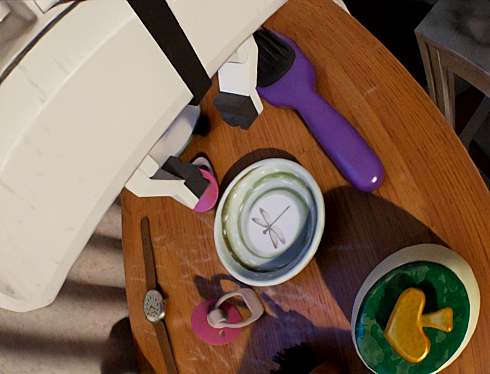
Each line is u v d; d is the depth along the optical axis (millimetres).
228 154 286
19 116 53
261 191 234
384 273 116
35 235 64
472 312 82
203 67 90
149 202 355
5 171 52
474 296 87
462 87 752
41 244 66
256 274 206
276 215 219
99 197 78
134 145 83
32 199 61
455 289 86
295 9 288
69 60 58
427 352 79
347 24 233
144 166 98
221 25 91
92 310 294
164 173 120
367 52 212
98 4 57
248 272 210
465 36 233
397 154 177
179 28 71
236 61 119
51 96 58
